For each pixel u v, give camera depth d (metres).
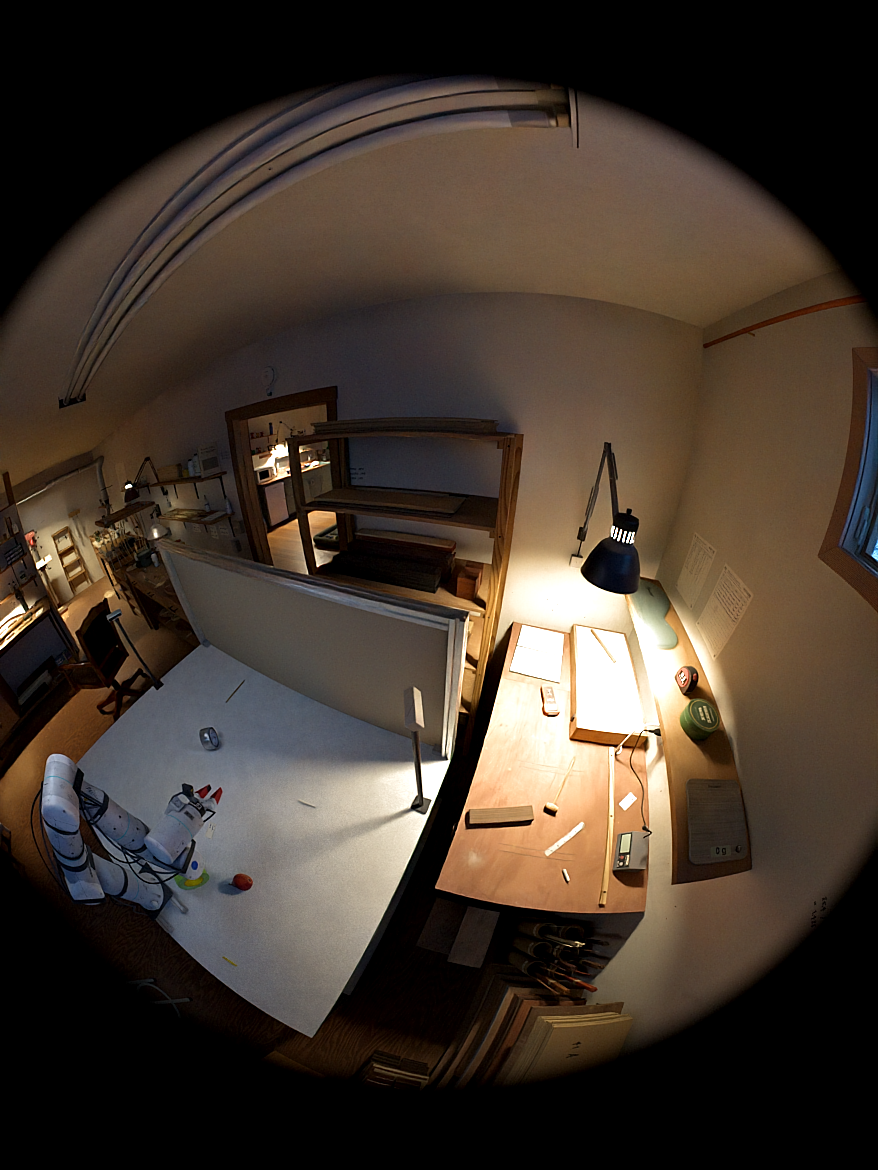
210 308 0.627
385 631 0.864
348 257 0.549
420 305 0.951
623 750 0.899
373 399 1.249
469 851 0.645
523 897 0.506
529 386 1.024
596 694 1.051
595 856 0.581
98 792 0.280
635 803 0.707
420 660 0.877
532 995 0.286
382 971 0.582
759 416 0.442
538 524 1.314
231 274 0.459
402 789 0.963
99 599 2.968
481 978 0.530
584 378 0.931
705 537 0.797
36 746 0.781
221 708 1.176
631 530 0.623
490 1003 0.337
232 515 1.985
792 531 0.370
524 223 0.367
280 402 1.370
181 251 0.218
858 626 0.161
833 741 0.154
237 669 1.411
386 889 0.625
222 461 1.752
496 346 0.974
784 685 0.337
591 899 0.461
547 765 0.889
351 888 0.613
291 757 1.029
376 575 1.296
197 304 0.553
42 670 1.320
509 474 0.865
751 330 0.325
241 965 0.250
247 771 0.931
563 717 1.063
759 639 0.461
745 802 0.313
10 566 0.921
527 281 0.708
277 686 1.349
